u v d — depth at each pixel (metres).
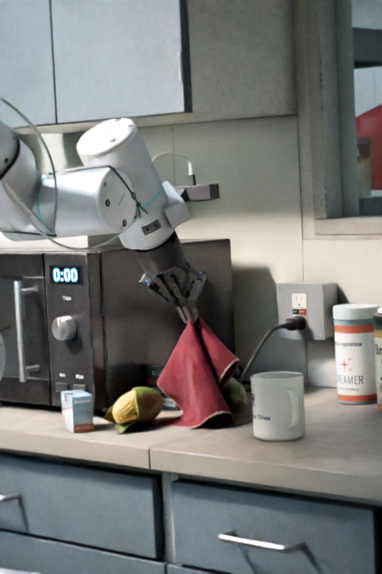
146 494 2.186
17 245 2.692
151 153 2.908
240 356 2.795
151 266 2.257
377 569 1.913
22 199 2.103
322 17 2.607
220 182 2.791
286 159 2.677
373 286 2.569
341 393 2.451
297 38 2.640
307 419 2.318
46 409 2.548
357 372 2.429
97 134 2.167
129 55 2.490
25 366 2.483
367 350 2.428
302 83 2.641
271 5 2.589
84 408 2.292
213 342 2.331
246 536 2.056
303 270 2.675
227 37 2.496
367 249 2.571
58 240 2.615
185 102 2.418
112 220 2.089
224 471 2.040
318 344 2.664
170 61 2.427
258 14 2.561
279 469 1.972
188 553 2.137
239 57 2.522
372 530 1.906
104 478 2.245
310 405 2.458
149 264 2.256
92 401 2.427
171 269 2.282
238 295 2.785
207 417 2.264
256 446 2.106
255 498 2.039
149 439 2.204
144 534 2.196
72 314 2.441
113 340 2.455
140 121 2.658
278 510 2.012
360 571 1.925
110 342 2.449
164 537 2.216
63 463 2.323
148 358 2.522
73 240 2.588
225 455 2.048
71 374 2.456
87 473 2.271
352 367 2.431
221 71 2.485
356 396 2.433
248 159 2.738
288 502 1.998
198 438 2.193
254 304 2.760
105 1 2.518
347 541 1.935
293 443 2.116
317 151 2.627
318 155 2.626
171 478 2.175
